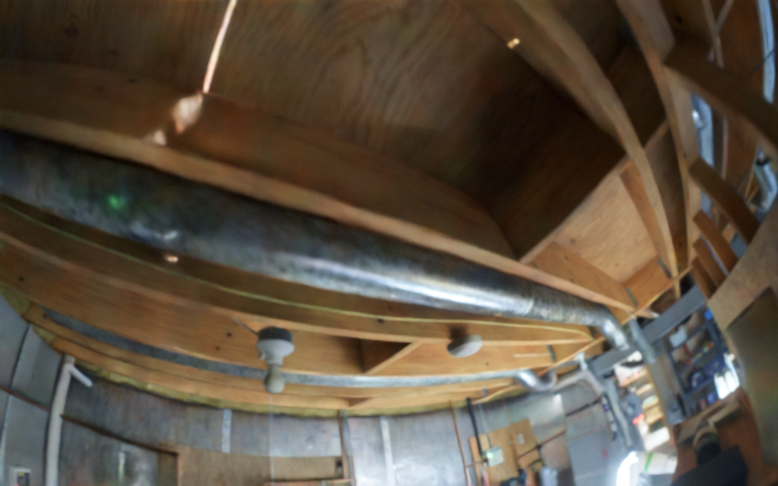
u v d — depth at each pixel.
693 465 0.170
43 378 0.701
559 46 0.258
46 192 0.292
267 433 1.525
